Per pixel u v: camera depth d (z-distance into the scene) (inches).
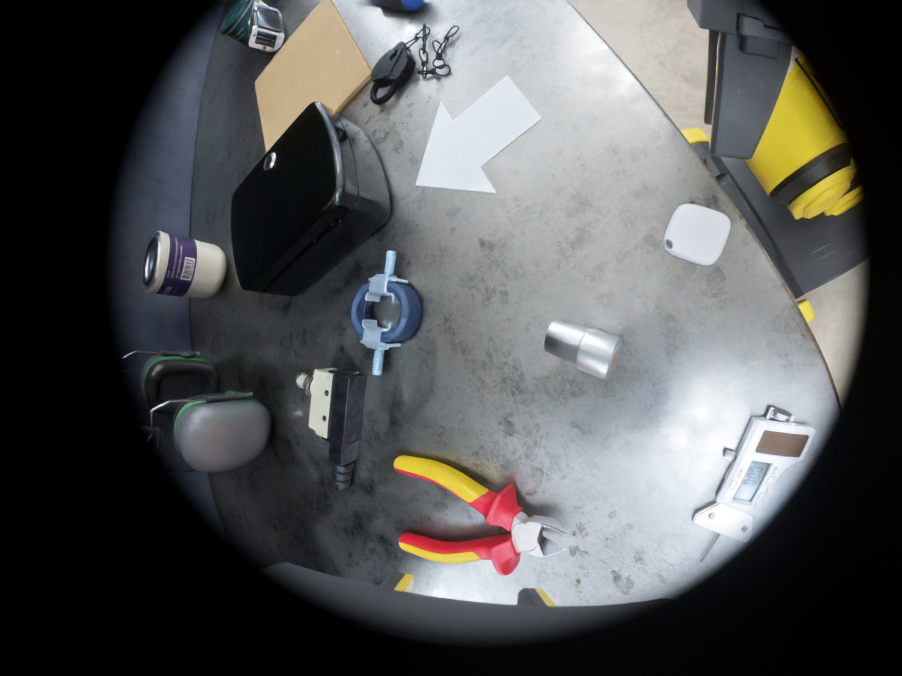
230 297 18.99
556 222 10.47
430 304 12.10
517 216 11.13
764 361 7.37
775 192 16.72
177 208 23.88
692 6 5.26
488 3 13.61
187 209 24.67
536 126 11.41
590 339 8.33
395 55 15.43
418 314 11.86
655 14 44.72
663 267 8.85
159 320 19.48
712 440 7.57
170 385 15.87
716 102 5.49
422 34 15.16
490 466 10.02
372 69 16.41
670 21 43.51
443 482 9.78
